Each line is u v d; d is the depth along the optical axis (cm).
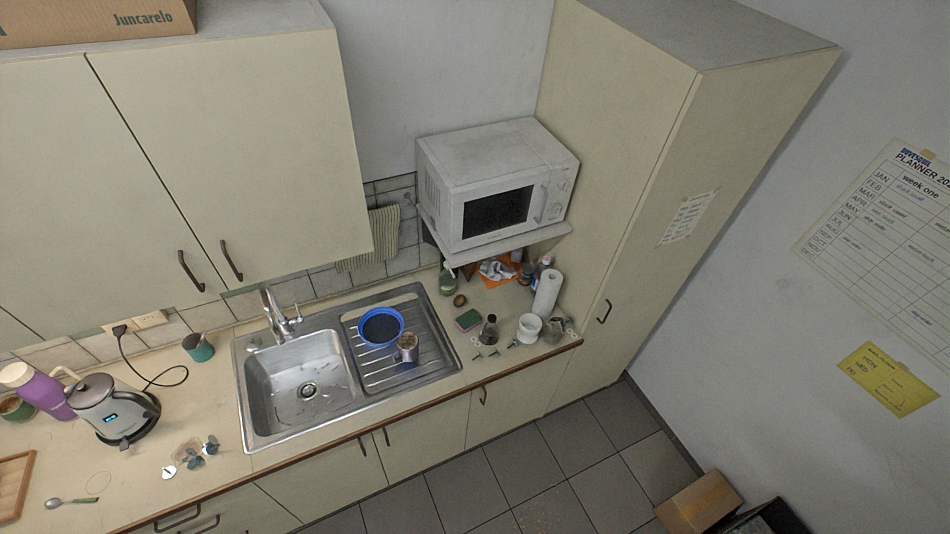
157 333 152.6
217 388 149.0
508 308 178.9
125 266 95.1
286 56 79.2
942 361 117.8
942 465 125.3
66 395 123.4
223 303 155.8
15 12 64.1
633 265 145.8
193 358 153.1
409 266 186.0
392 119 133.4
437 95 134.2
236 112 82.3
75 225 84.4
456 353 163.1
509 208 138.6
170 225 92.8
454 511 208.4
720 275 176.1
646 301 176.1
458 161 131.7
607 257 141.5
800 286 147.6
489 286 185.8
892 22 107.3
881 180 118.5
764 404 175.1
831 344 143.9
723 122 108.1
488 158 133.6
